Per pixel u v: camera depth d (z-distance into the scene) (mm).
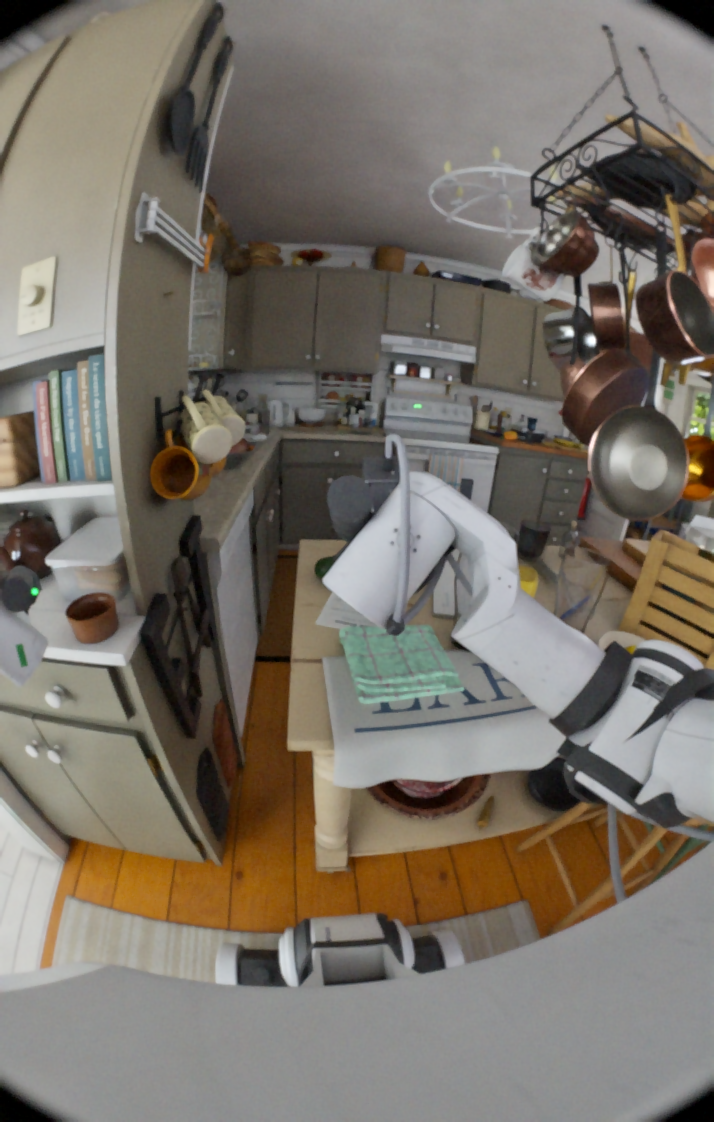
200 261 583
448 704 487
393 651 558
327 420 3160
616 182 332
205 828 788
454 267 2655
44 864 734
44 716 579
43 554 629
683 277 293
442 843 900
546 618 280
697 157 186
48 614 553
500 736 447
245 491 1279
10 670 279
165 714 646
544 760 463
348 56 455
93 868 798
